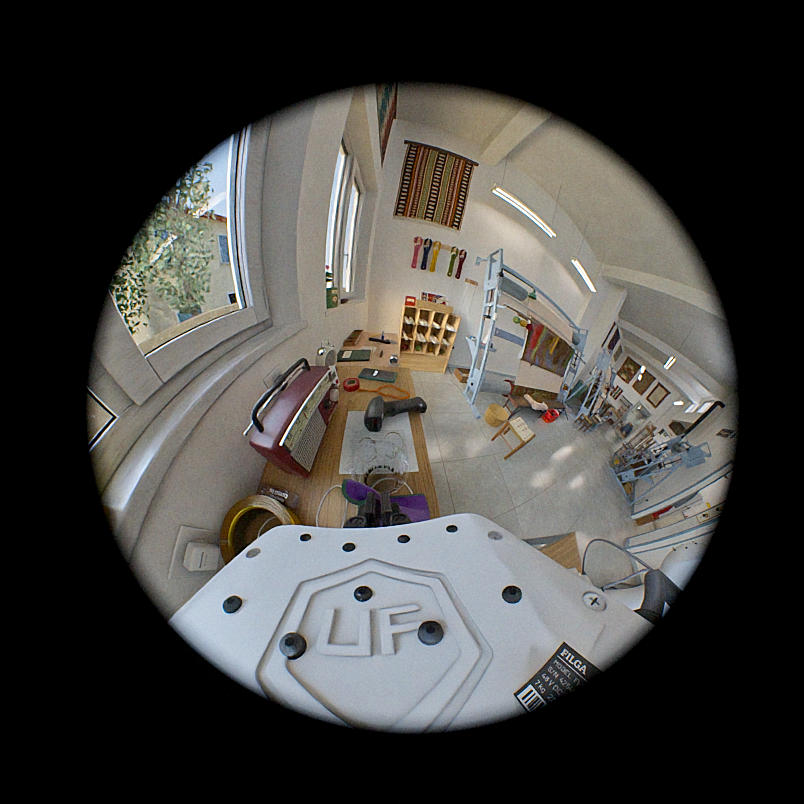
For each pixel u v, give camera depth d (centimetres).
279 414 18.2
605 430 236.8
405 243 104.8
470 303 171.7
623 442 214.9
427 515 20.7
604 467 117.1
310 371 28.3
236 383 15.2
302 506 19.4
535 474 112.9
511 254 105.9
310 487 22.8
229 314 13.0
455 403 178.5
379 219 75.6
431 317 165.8
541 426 175.7
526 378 170.1
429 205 64.1
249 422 19.3
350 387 45.2
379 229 86.2
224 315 12.5
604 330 127.5
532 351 146.4
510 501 92.2
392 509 8.9
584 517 63.9
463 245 106.6
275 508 13.6
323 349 42.3
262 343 20.6
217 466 9.3
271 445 14.3
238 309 16.3
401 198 55.3
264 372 23.7
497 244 98.4
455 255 114.9
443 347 224.6
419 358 207.5
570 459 130.5
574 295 127.3
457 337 213.6
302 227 14.3
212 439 9.2
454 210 67.8
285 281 24.3
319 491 22.8
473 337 171.3
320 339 54.4
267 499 13.8
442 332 179.7
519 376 166.1
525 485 103.6
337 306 67.0
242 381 16.8
